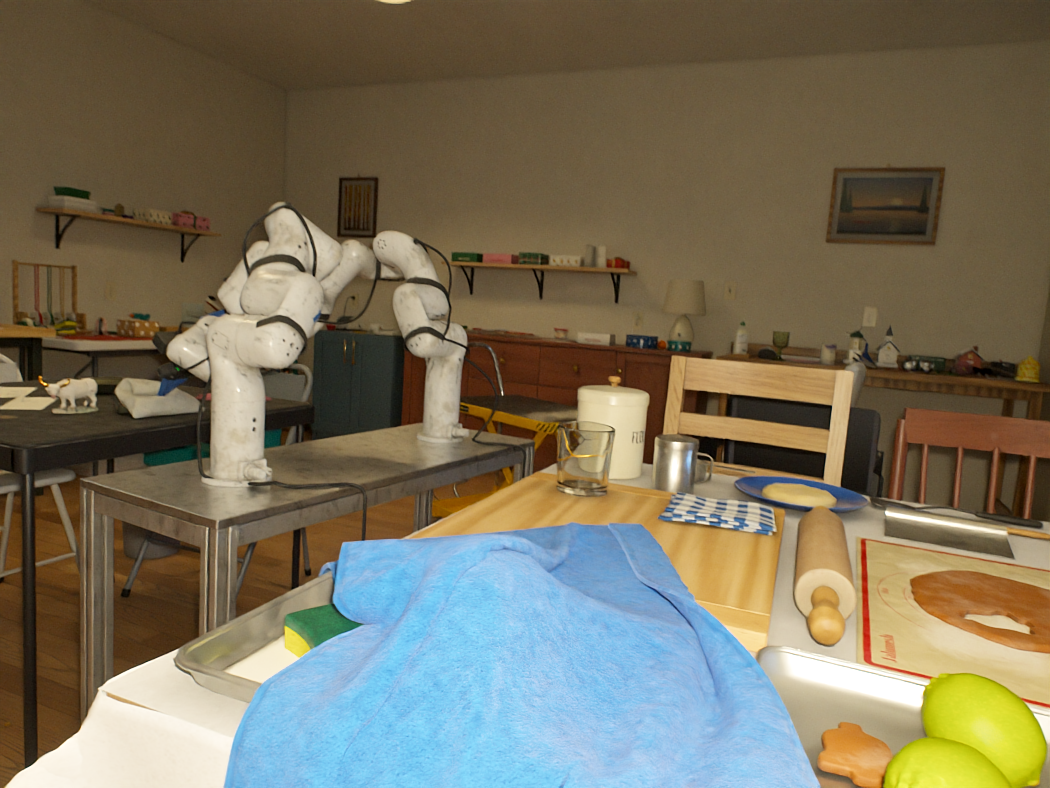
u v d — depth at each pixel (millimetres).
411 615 458
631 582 696
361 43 4468
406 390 4861
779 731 439
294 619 548
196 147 4870
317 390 5133
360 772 412
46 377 4095
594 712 464
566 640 501
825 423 2481
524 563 522
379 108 5289
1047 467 3495
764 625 627
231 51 4784
